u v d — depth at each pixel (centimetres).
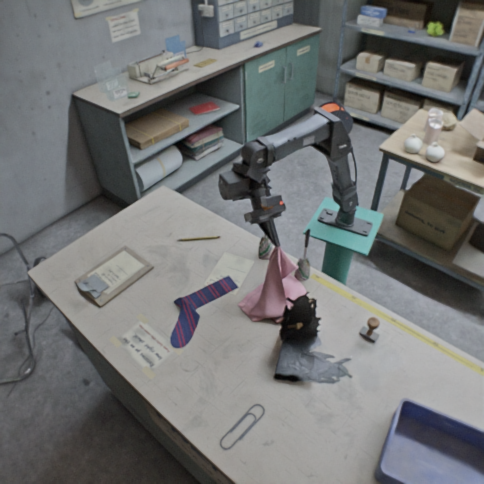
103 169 281.5
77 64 244.9
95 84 258.8
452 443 78.3
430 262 211.6
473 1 262.3
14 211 256.8
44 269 125.1
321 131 100.4
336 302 109.8
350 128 339.0
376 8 308.5
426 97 330.9
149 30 273.8
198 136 308.3
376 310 106.7
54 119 250.4
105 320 109.1
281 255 102.1
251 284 116.5
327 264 145.9
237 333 104.1
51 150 258.9
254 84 302.6
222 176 99.9
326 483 75.1
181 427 85.8
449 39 278.8
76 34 234.8
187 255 126.8
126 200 282.3
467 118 182.8
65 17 224.4
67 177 278.3
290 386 92.0
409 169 246.3
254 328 105.0
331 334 102.1
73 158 275.2
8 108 223.7
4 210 250.7
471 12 259.8
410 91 340.8
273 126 349.3
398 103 338.5
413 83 317.5
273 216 103.9
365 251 125.1
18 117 231.0
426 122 200.4
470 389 87.3
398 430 81.6
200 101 317.8
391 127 345.4
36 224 274.9
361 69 341.8
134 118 298.0
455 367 91.9
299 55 330.7
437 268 210.3
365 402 87.5
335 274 146.5
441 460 76.0
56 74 237.2
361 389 90.0
